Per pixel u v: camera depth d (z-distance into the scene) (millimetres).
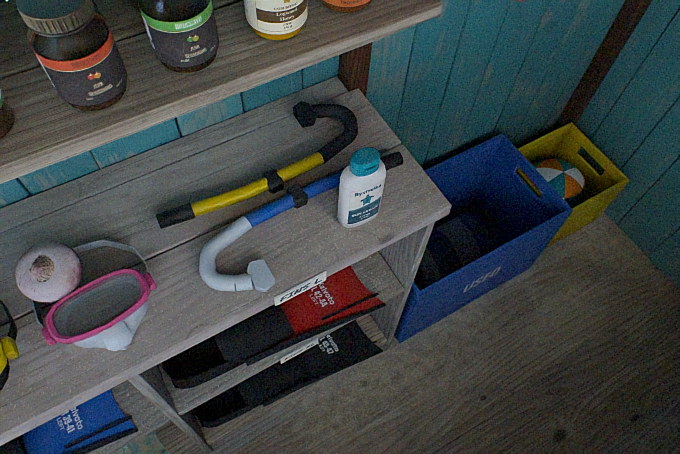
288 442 1496
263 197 924
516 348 1657
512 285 1760
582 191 1736
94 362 775
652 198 1699
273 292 840
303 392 1564
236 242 880
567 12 1345
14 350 740
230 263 861
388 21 666
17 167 545
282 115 1015
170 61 587
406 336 1612
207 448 1425
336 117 1007
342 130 1004
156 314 814
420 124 1394
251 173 947
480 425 1541
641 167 1686
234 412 1380
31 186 894
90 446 1044
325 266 866
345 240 890
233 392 1454
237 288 822
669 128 1547
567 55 1522
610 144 1752
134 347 788
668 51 1453
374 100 1206
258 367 1143
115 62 548
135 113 578
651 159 1642
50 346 784
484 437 1525
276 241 884
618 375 1631
